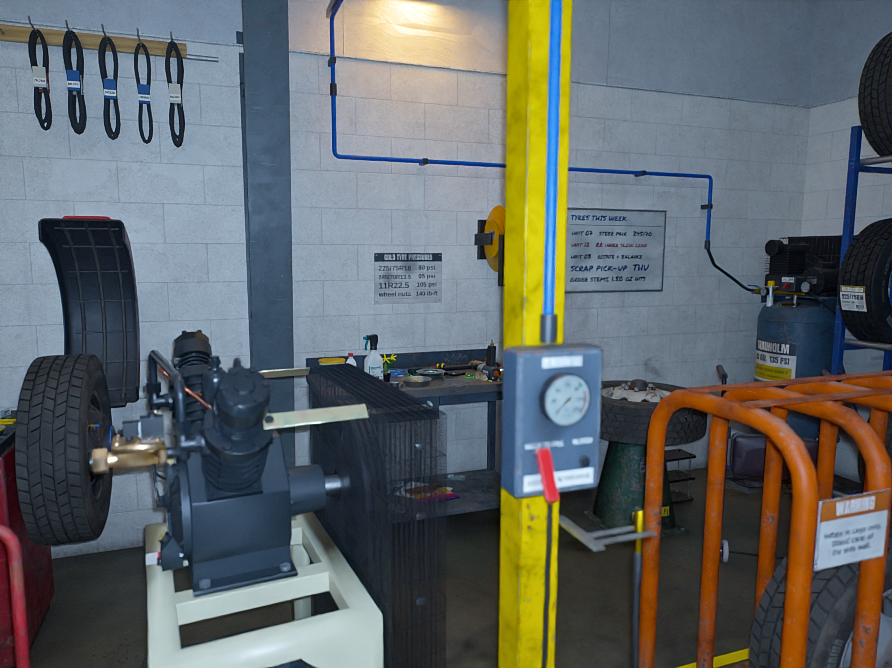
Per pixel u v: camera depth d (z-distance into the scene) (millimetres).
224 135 3311
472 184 3810
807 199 4681
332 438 2080
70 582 3041
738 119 4419
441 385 3258
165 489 3426
